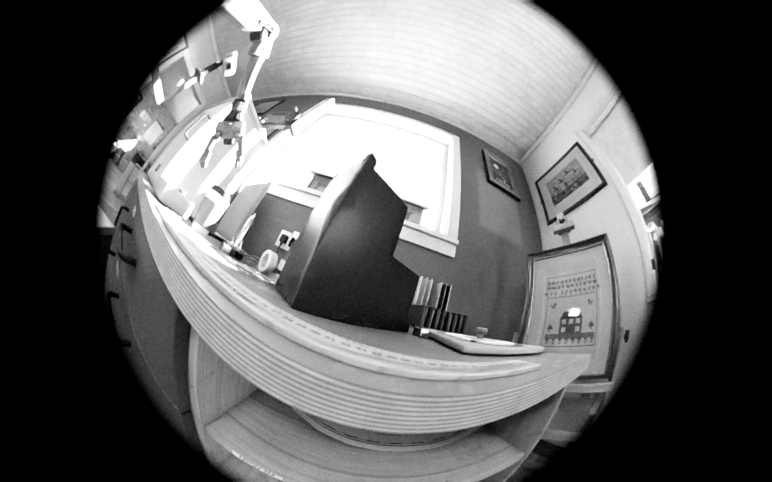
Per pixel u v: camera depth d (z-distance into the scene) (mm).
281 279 196
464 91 970
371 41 711
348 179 214
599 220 331
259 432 52
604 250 199
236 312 56
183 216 166
